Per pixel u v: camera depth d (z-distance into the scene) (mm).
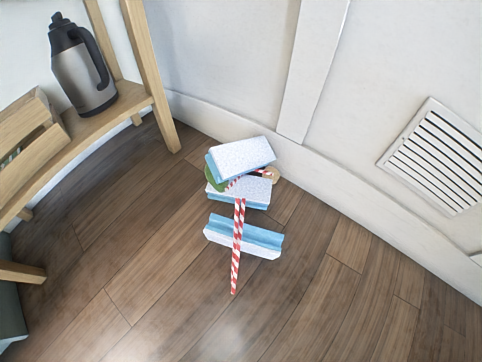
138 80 571
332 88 239
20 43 173
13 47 164
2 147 138
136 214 402
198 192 447
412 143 187
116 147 559
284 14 193
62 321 207
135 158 522
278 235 311
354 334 225
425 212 230
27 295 215
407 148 198
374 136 240
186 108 549
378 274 299
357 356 193
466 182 136
